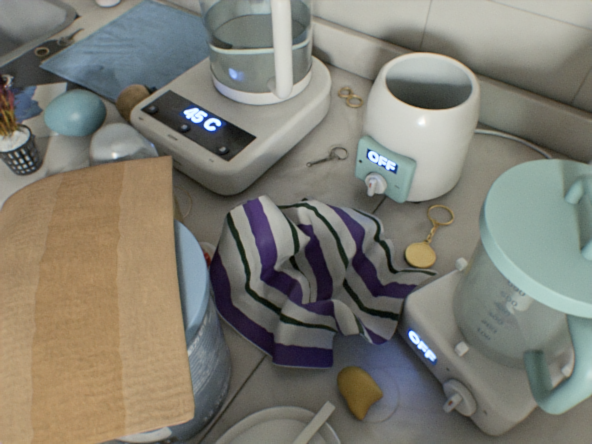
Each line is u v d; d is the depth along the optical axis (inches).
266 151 21.77
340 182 22.71
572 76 21.49
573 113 21.98
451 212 21.41
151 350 10.56
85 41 30.16
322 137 24.64
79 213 12.98
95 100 23.72
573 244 11.34
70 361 10.32
